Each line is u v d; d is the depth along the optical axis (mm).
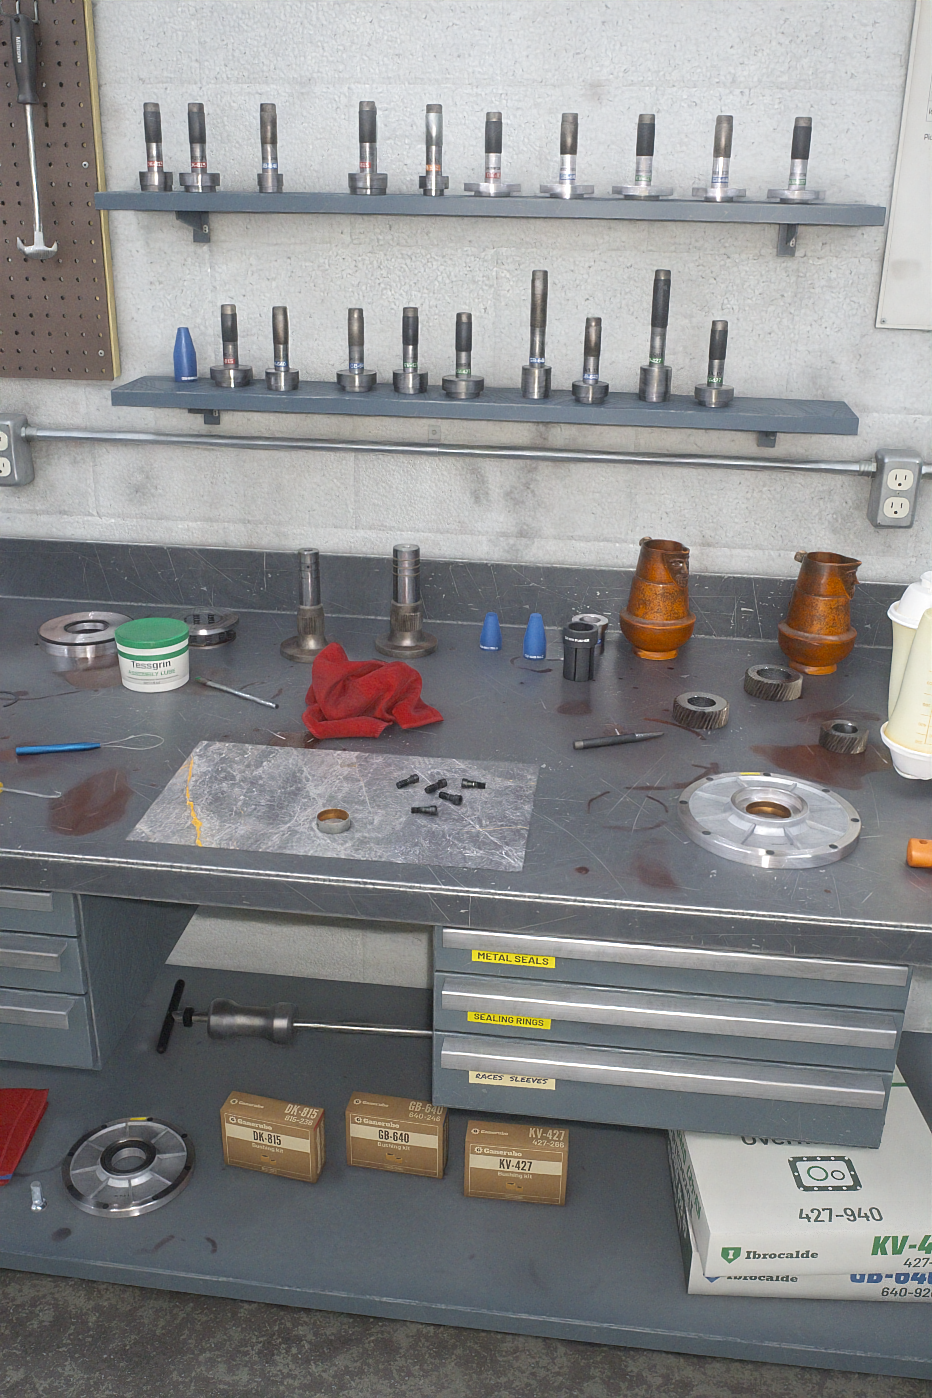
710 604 1867
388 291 1766
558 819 1359
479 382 1700
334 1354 1750
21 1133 1809
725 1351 1531
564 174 1602
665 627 1757
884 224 1649
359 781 1433
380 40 1644
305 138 1703
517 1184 1713
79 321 1812
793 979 1256
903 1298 1573
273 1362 1737
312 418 1848
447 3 1617
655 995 1284
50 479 1938
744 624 1872
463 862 1271
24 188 1750
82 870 1278
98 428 1897
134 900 1508
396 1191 1743
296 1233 1670
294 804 1380
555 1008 1277
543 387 1704
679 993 1282
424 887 1233
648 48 1607
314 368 1821
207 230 1757
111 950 1445
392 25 1636
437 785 1410
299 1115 1737
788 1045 1286
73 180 1738
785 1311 1563
